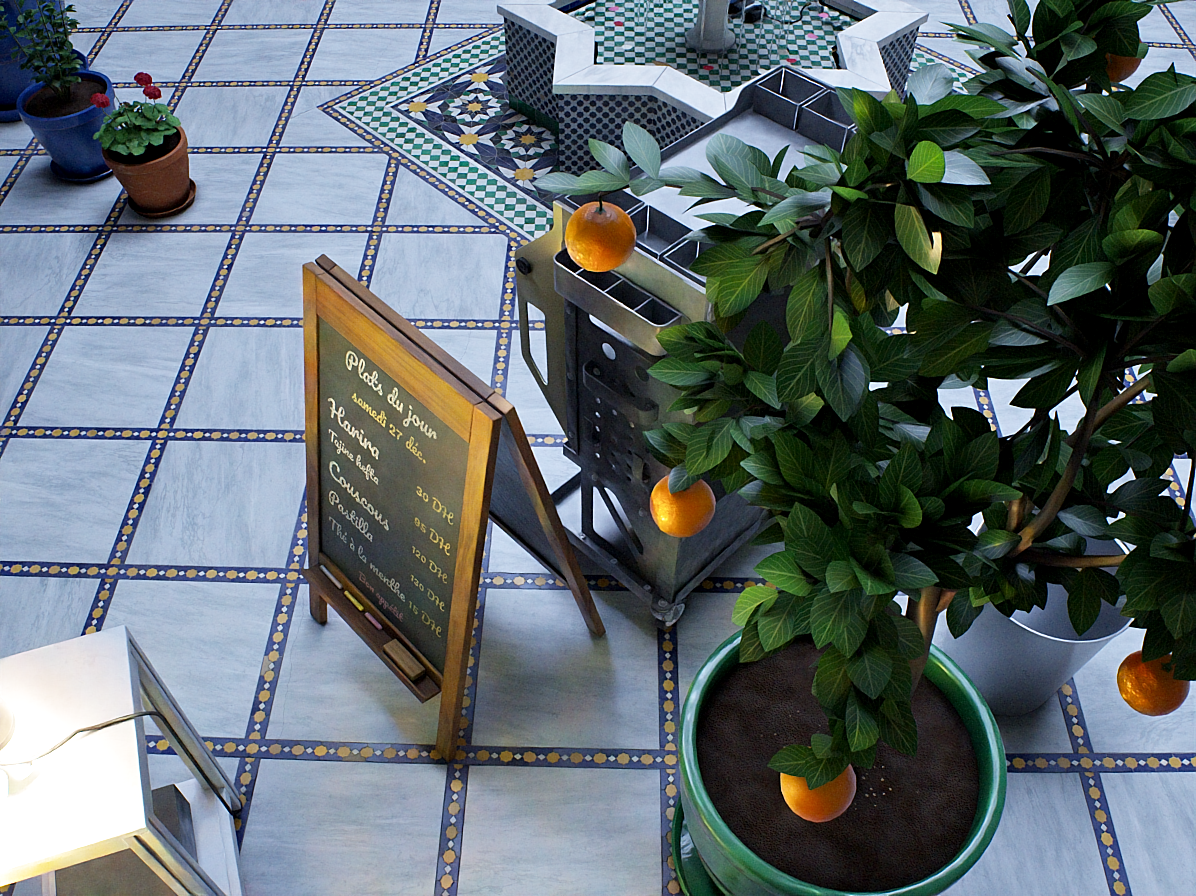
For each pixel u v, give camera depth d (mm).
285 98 3883
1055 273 833
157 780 2190
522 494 1959
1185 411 783
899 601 2484
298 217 3417
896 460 796
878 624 916
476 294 3174
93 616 2447
